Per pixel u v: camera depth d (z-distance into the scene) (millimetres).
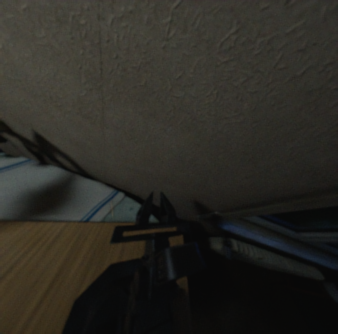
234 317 836
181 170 359
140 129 269
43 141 417
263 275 1209
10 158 442
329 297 888
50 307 209
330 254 868
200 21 128
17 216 321
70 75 208
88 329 176
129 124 265
